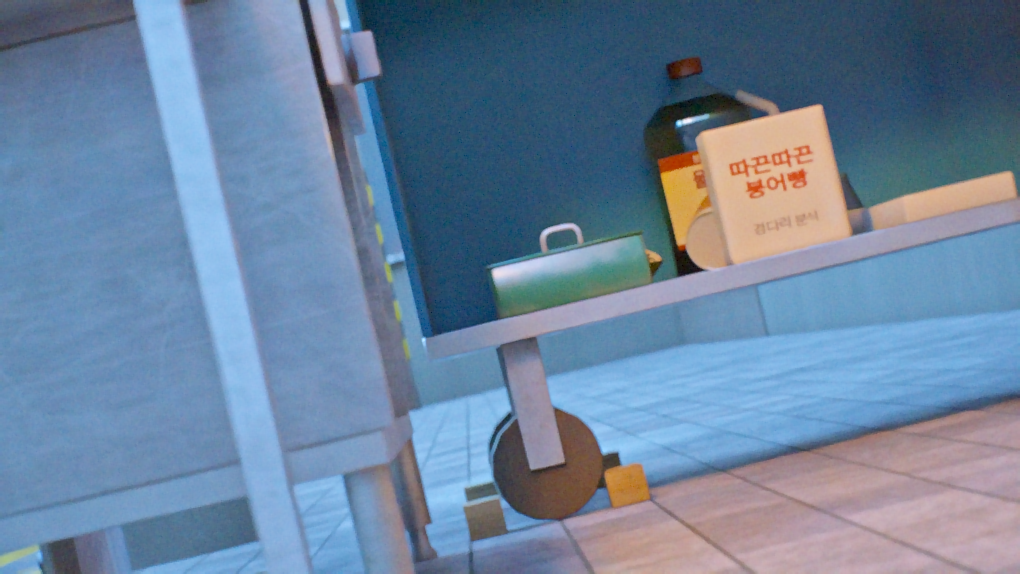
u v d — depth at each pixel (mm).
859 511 2113
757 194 2937
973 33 3413
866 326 9317
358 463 1905
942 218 2855
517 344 2876
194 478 1904
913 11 3414
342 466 1905
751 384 5965
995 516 1814
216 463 1904
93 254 1909
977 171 3407
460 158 3404
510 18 3411
